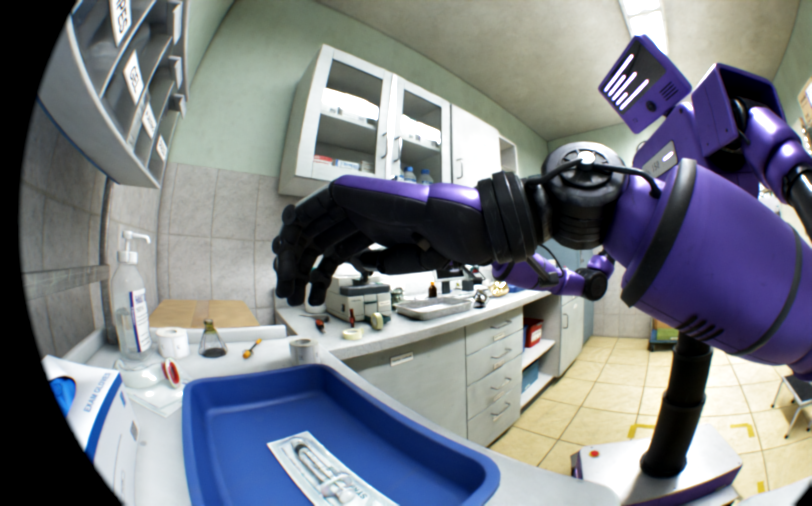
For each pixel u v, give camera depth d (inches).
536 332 71.00
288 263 9.54
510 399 48.34
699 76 63.69
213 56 29.00
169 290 23.63
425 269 11.74
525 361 59.64
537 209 8.55
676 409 19.84
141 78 4.39
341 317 34.26
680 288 5.34
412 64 68.50
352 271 50.47
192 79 26.60
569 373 78.22
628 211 7.05
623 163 7.95
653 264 5.75
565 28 58.44
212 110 30.58
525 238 8.55
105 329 5.18
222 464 3.50
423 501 4.49
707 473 12.72
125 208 12.14
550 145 138.67
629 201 7.08
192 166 28.34
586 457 27.13
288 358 13.90
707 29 41.42
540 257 32.82
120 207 10.99
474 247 8.99
